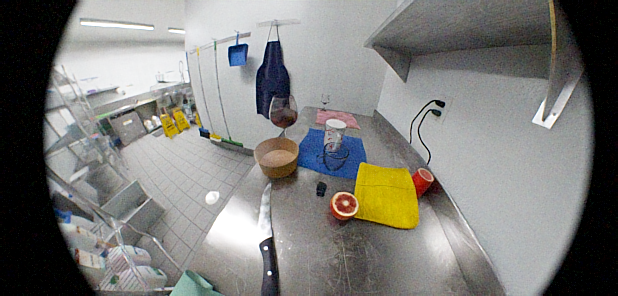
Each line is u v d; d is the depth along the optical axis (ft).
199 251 0.330
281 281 0.349
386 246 0.554
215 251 0.379
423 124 1.349
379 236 0.633
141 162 2.383
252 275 0.339
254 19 2.286
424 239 0.531
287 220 0.727
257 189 0.919
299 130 2.013
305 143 1.668
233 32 2.483
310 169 1.249
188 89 5.577
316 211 0.828
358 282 0.360
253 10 2.121
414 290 0.238
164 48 4.406
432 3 0.314
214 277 0.246
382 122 2.552
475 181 0.472
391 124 2.152
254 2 1.975
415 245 0.510
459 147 0.718
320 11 2.126
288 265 0.443
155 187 2.006
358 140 1.911
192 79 3.444
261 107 3.729
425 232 0.582
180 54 6.355
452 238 0.422
